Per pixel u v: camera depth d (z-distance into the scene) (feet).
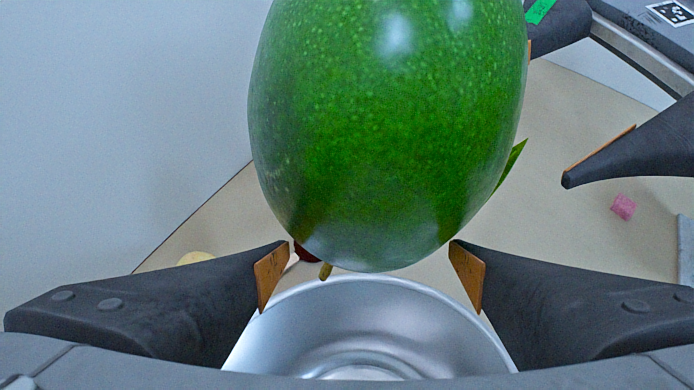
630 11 0.384
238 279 0.253
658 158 0.294
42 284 0.949
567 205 1.466
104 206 1.082
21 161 0.757
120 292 0.178
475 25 0.180
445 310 0.897
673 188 1.501
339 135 0.217
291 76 0.220
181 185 1.377
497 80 0.199
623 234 1.341
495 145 0.228
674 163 0.291
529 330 0.178
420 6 0.175
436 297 0.890
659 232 1.329
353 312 1.029
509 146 0.249
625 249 1.290
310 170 0.242
